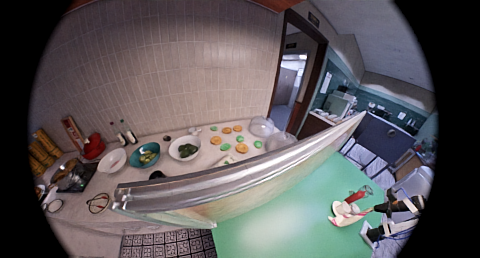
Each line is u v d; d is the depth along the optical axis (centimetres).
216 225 40.2
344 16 43.8
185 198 5.8
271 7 47.9
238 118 112.1
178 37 48.6
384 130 63.9
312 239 29.9
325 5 43.8
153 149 60.3
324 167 72.6
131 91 54.4
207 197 6.2
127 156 55.1
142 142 70.8
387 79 133.7
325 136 13.7
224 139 81.4
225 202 15.5
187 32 48.7
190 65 63.8
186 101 79.3
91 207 19.3
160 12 33.6
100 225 19.6
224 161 55.0
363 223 24.9
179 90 71.5
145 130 76.8
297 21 65.2
